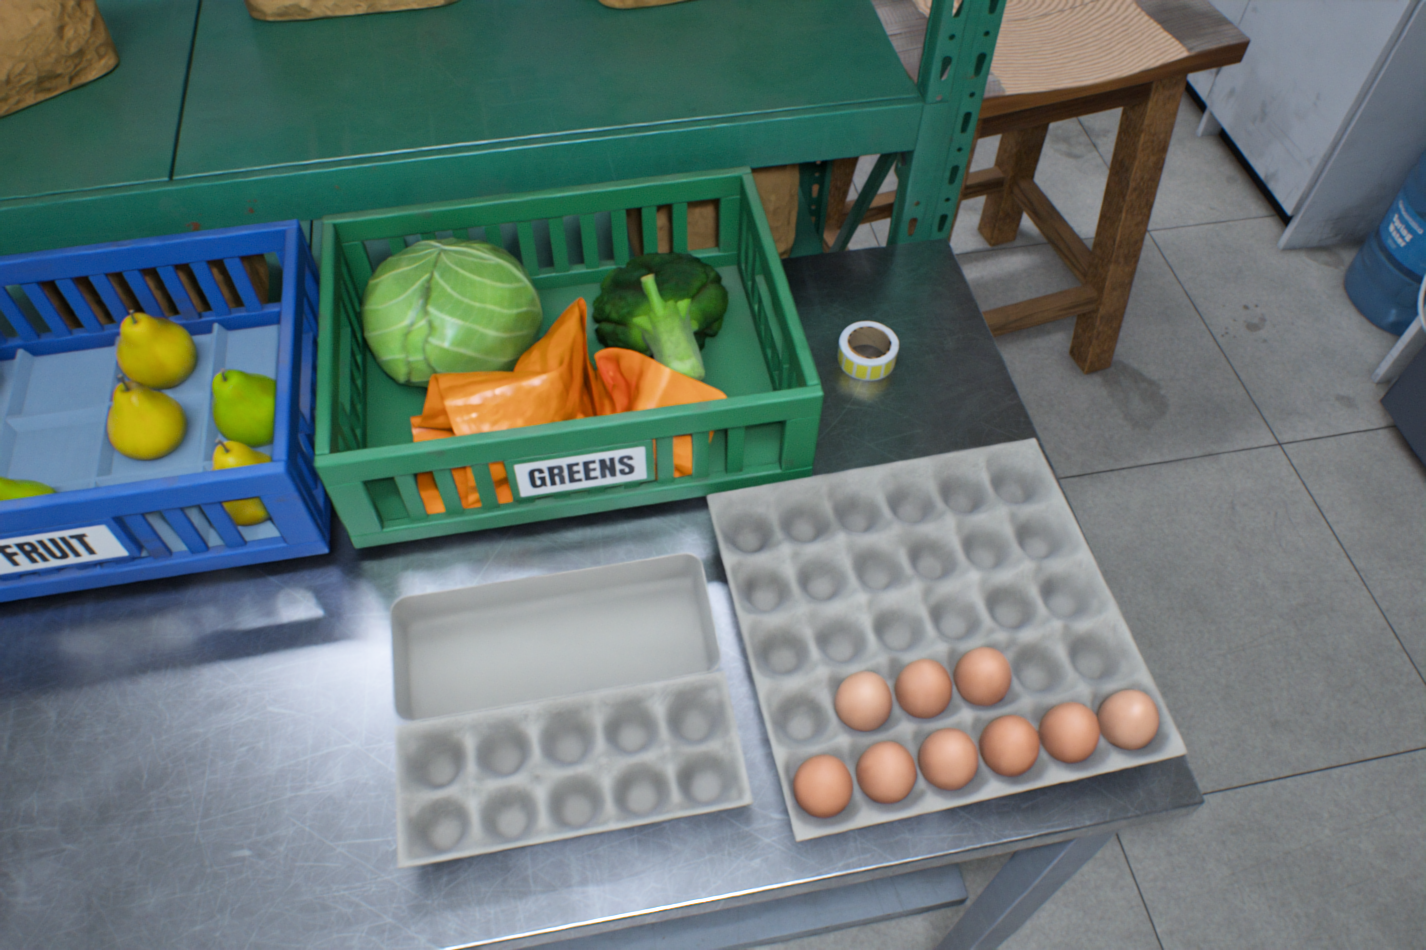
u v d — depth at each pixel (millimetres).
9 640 866
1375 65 1955
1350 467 1982
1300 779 1634
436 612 866
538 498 915
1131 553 1868
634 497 923
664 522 940
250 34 1082
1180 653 1757
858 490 935
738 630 880
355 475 828
